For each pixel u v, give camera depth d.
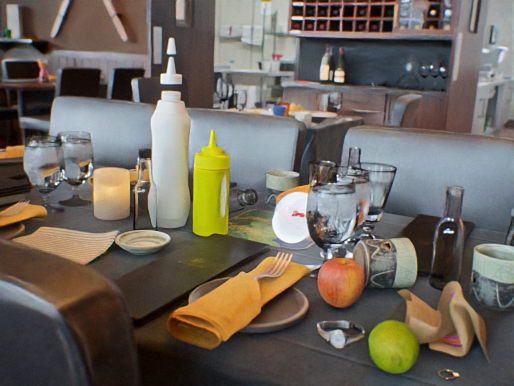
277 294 0.819
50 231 1.090
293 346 0.725
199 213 1.128
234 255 1.005
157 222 1.182
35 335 0.434
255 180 1.695
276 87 10.494
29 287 0.427
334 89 4.646
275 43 10.372
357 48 4.865
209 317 0.688
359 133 1.556
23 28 6.660
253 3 10.431
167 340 0.725
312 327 0.778
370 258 0.881
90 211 1.282
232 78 7.875
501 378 0.676
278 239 1.141
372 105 4.545
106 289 0.450
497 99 8.085
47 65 6.591
